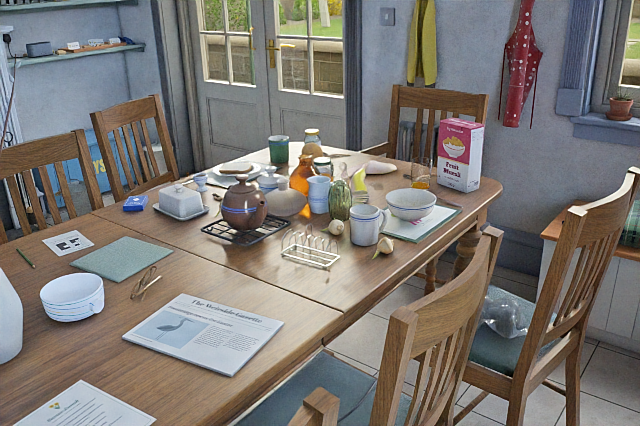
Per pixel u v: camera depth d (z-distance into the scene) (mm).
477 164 1959
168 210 1870
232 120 4288
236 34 3968
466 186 1963
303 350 1210
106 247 1647
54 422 1002
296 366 1316
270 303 1354
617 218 1392
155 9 4080
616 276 2262
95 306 1293
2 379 1116
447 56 2873
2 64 3396
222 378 1107
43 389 1087
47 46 3803
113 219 1849
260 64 3914
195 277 1480
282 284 1435
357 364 2335
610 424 1975
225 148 4419
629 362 2282
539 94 2654
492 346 1647
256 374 1116
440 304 977
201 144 4564
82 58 4248
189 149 4559
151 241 1688
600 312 2348
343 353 2405
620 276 2249
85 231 1768
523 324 1739
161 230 1758
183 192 1865
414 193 1824
